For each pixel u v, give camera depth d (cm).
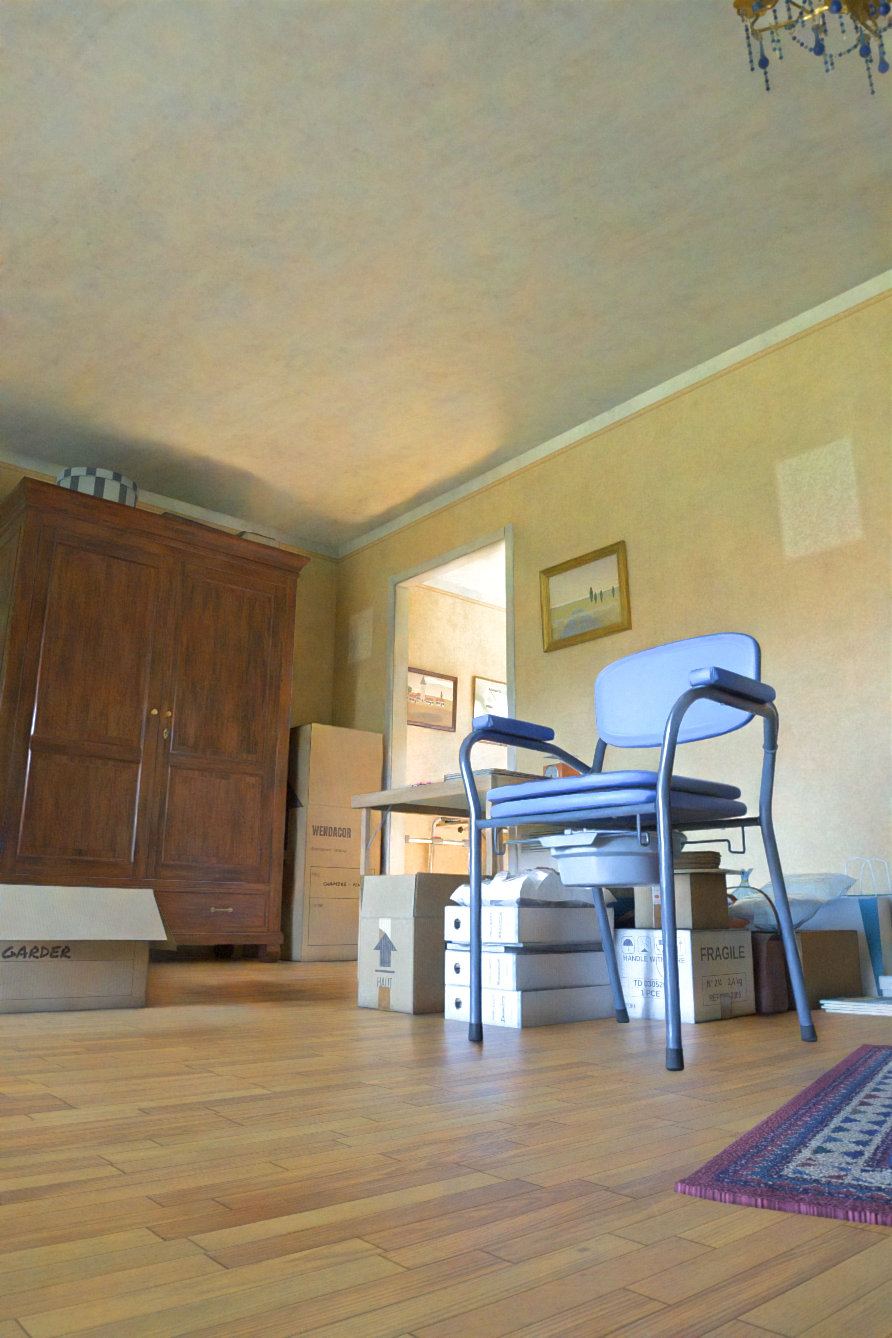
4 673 384.7
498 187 290.3
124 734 413.7
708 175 283.7
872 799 298.4
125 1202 77.4
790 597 334.6
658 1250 67.4
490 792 187.2
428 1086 133.1
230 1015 219.3
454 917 221.7
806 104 256.2
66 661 402.7
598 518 416.0
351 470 482.6
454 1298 58.9
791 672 329.1
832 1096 120.1
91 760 402.0
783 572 338.5
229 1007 237.2
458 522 495.2
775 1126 103.7
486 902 219.5
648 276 331.4
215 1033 186.9
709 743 350.7
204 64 245.5
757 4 186.0
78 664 406.0
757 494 352.9
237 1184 83.6
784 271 327.0
